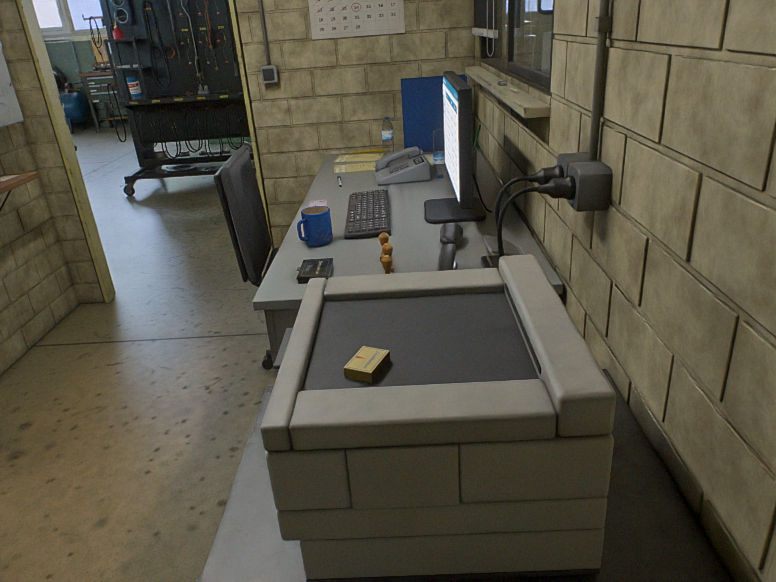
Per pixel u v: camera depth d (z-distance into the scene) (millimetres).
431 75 2731
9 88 2427
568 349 653
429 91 2558
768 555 609
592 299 1139
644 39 832
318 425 595
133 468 1980
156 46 5190
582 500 632
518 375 672
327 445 604
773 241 564
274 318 1367
